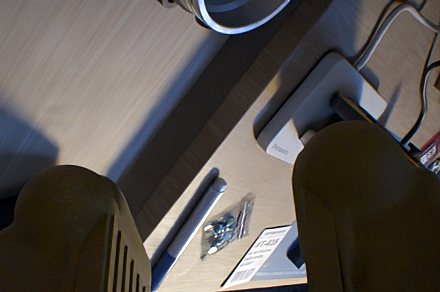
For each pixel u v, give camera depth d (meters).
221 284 0.719
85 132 0.447
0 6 0.323
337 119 0.541
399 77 0.618
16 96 0.380
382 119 0.669
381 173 0.119
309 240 0.116
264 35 0.509
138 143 0.497
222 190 0.525
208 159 0.501
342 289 0.107
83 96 0.419
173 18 0.417
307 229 0.118
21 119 0.397
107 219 0.133
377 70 0.574
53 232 0.129
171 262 0.563
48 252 0.130
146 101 0.465
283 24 0.468
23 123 0.401
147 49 0.424
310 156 0.124
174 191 0.517
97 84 0.419
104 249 0.127
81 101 0.421
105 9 0.374
